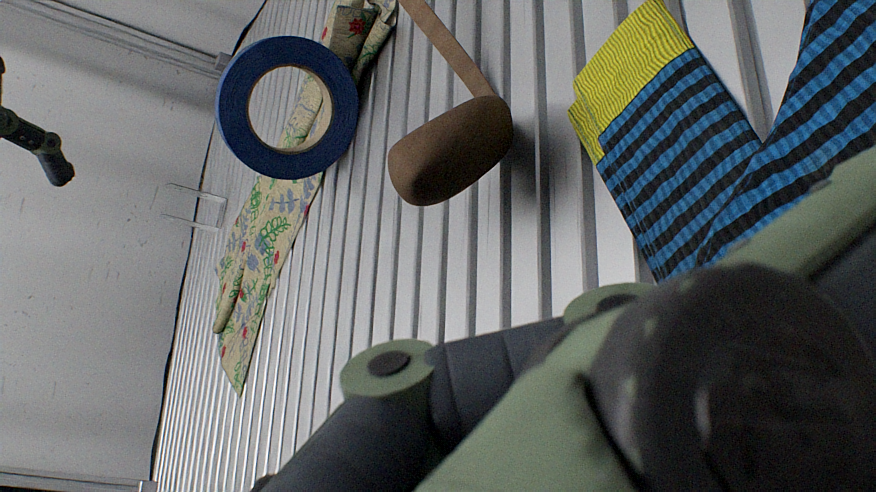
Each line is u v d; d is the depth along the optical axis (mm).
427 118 521
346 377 91
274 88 953
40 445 1011
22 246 1071
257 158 600
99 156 1187
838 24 230
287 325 667
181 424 965
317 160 625
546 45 399
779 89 255
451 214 447
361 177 594
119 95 1222
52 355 1061
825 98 229
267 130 927
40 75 1155
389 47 612
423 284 456
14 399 998
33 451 999
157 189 1229
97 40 1242
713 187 262
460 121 330
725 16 287
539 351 56
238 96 579
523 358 86
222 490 727
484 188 420
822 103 229
